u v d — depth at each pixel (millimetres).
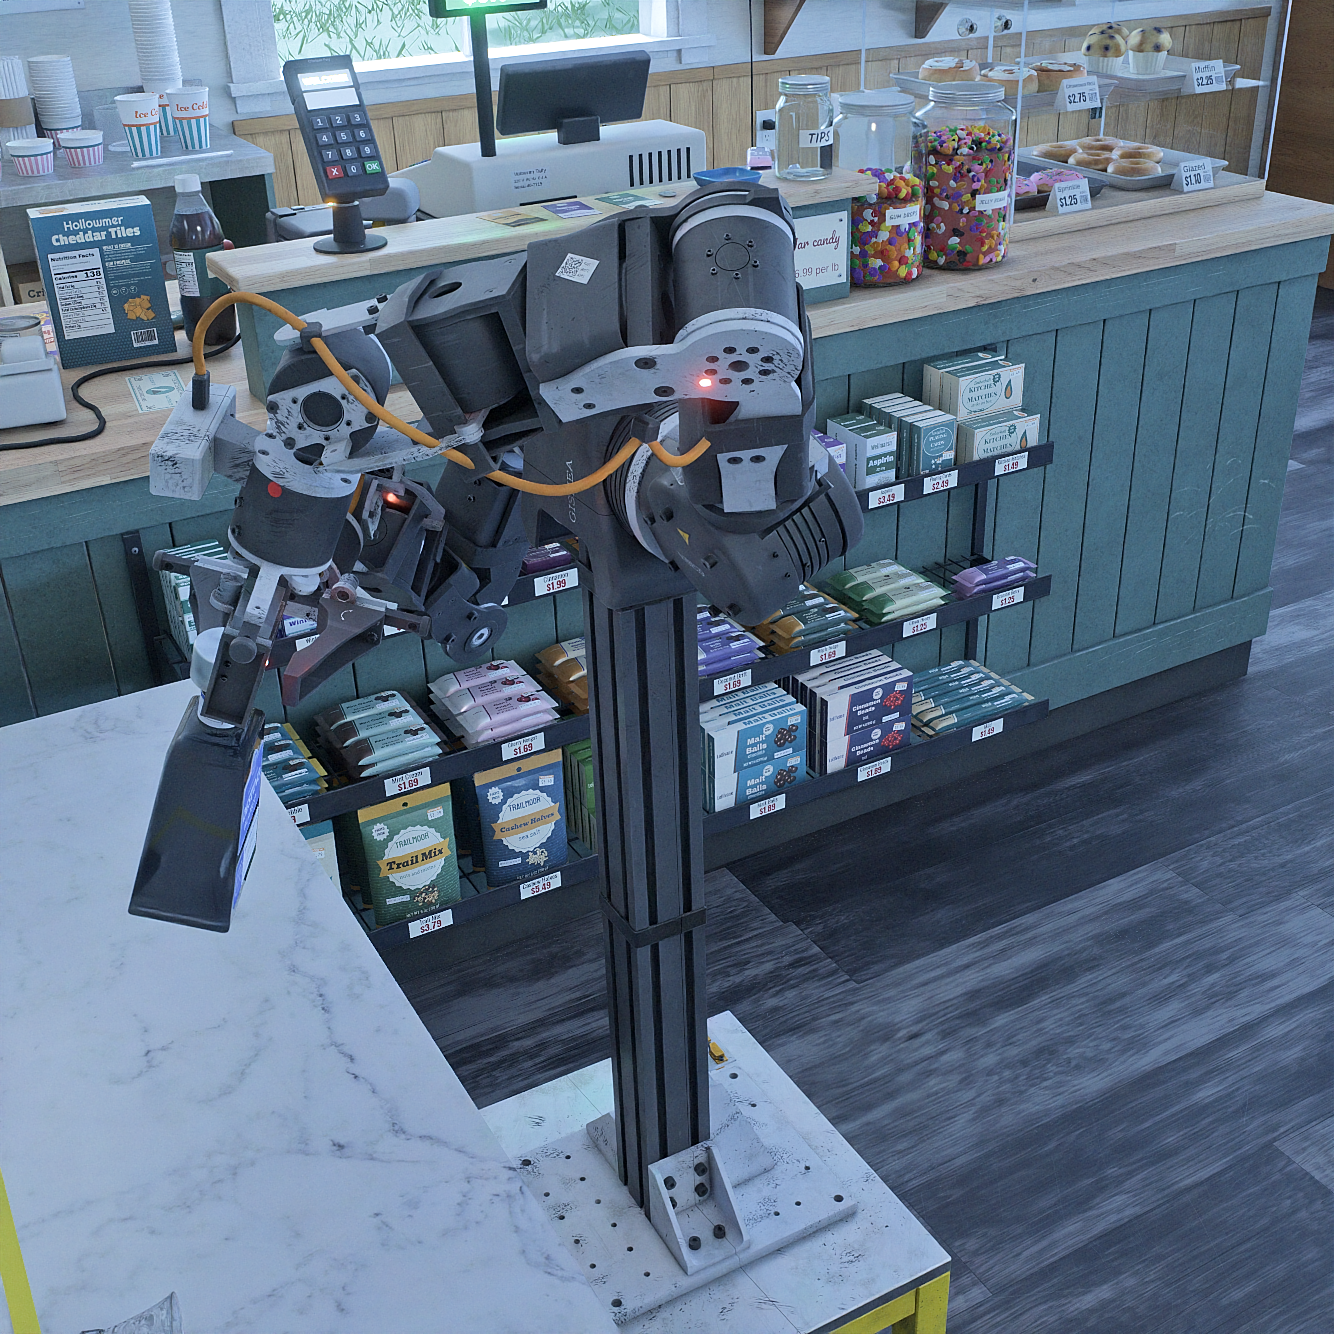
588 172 2266
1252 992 2304
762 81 4574
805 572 918
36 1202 1071
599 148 2261
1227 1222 1932
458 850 2325
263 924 1337
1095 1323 1810
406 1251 1025
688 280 718
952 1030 2254
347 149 1840
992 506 2583
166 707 1675
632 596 1020
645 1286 1288
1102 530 2738
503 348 755
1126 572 2813
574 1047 2248
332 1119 1132
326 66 1850
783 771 2307
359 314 769
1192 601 2938
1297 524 3780
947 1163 2032
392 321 742
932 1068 2187
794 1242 1336
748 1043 1555
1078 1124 2085
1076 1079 2159
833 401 2336
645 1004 1236
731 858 2632
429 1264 1015
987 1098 2133
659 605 1086
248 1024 1225
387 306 754
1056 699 2839
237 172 3425
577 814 2229
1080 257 2440
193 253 2102
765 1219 1346
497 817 2096
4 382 1847
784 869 2611
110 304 2083
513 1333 966
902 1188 1998
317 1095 1154
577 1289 994
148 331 2117
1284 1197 1964
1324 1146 2036
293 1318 981
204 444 782
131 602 1927
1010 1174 2012
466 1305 986
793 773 2319
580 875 2173
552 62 2208
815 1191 1372
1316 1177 1991
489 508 1196
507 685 2115
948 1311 1831
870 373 2349
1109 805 2746
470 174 2184
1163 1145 2047
